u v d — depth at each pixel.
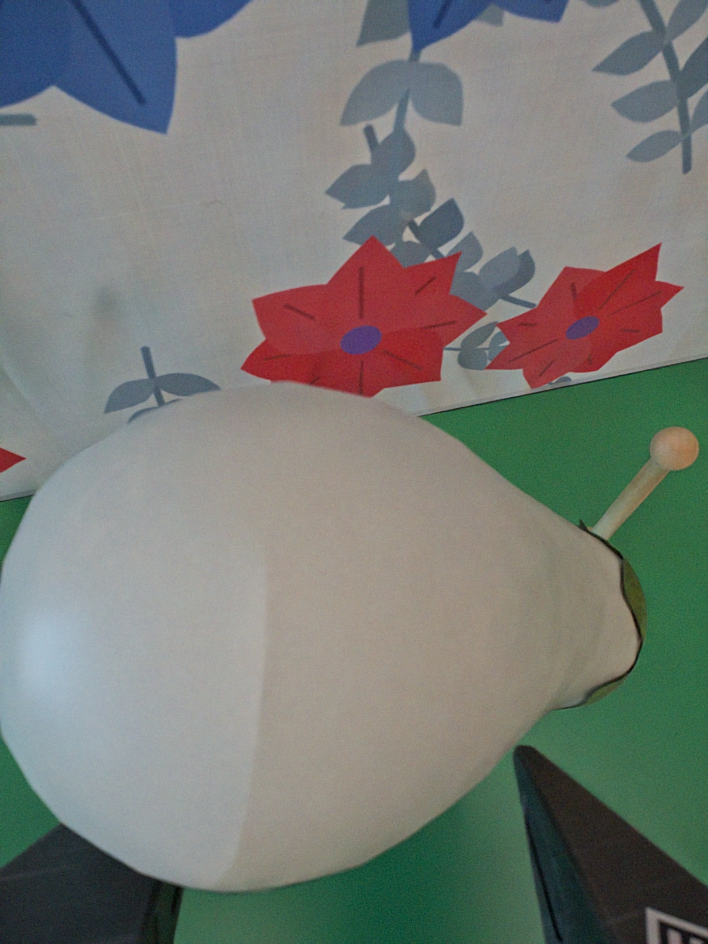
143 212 0.179
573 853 0.104
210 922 0.216
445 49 0.158
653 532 0.280
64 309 0.202
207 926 0.215
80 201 0.171
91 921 0.083
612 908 0.093
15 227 0.174
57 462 0.275
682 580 0.270
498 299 0.247
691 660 0.254
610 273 0.249
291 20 0.145
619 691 0.249
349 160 0.179
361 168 0.182
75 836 0.097
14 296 0.194
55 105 0.149
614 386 0.317
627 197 0.216
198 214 0.183
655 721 0.244
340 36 0.150
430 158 0.185
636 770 0.236
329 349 0.250
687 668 0.253
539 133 0.186
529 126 0.183
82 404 0.245
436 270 0.225
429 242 0.213
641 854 0.105
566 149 0.193
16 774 0.238
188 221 0.185
